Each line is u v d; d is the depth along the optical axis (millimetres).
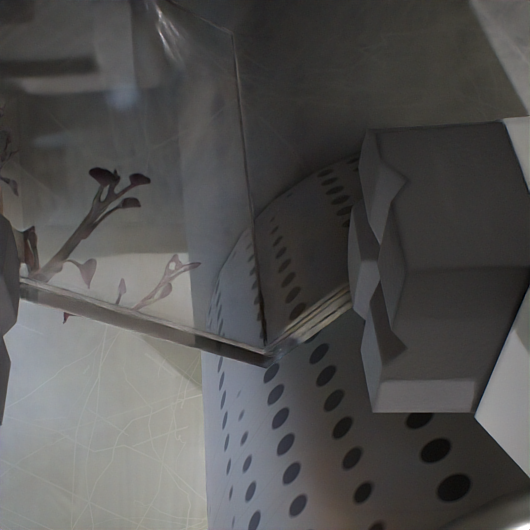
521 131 65
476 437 95
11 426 229
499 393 66
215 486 145
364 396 113
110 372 222
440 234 59
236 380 152
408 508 93
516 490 82
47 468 236
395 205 61
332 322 133
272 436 125
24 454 234
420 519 90
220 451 148
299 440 118
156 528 247
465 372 67
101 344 218
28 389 224
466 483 90
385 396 69
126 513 244
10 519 244
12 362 220
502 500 82
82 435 231
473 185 62
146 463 236
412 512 92
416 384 68
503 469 89
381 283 65
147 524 246
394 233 60
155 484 240
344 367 121
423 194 62
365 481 100
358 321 128
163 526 247
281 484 115
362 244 74
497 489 87
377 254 71
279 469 118
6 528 245
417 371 67
